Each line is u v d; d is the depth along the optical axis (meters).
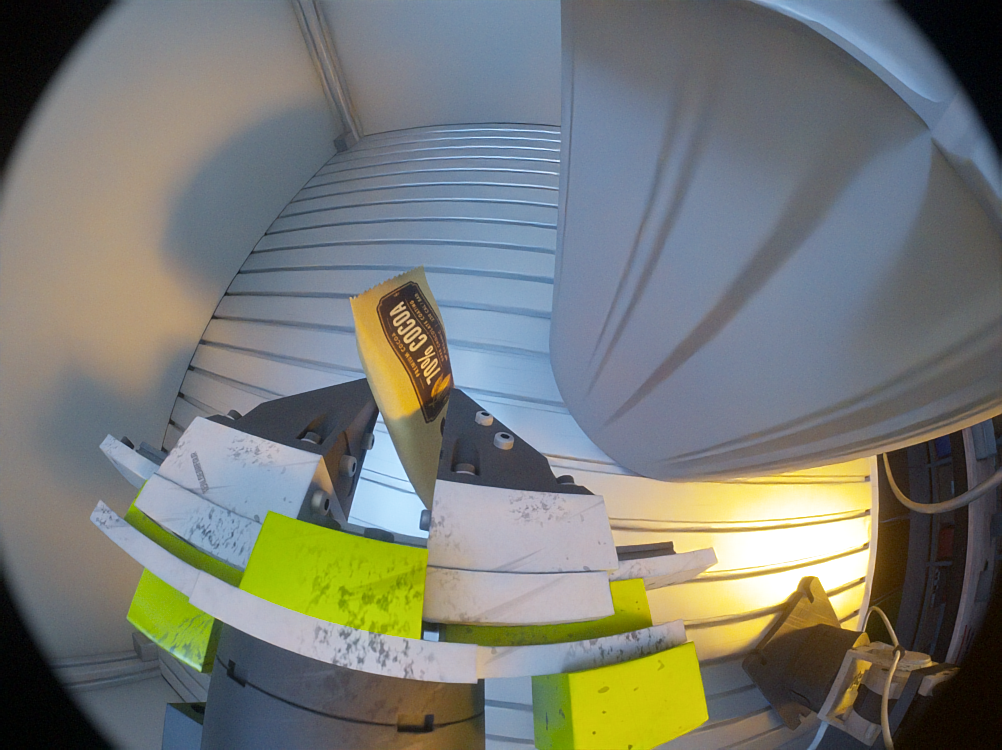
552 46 0.335
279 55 0.246
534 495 0.067
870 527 0.164
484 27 0.311
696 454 0.133
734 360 0.072
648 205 0.067
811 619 0.137
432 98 0.469
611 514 0.225
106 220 0.115
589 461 0.248
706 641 0.164
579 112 0.074
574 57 0.059
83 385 0.124
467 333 0.299
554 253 0.347
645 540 0.213
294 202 0.462
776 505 0.207
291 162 0.419
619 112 0.056
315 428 0.074
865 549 0.155
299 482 0.052
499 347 0.294
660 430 0.140
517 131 0.492
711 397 0.091
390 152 0.491
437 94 0.460
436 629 0.060
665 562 0.067
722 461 0.122
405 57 0.371
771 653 0.133
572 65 0.063
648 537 0.214
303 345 0.308
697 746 0.103
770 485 0.216
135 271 0.187
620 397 0.152
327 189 0.453
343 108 0.451
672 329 0.088
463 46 0.352
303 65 0.310
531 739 0.142
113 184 0.104
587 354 0.163
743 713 0.110
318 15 0.232
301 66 0.308
